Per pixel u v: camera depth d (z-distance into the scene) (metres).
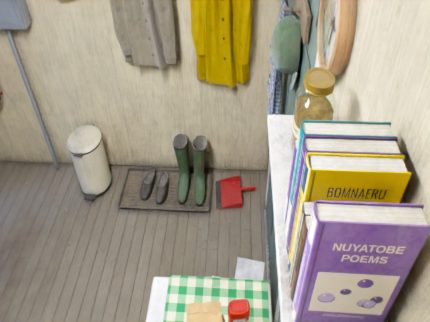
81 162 2.707
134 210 2.838
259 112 2.712
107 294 2.407
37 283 2.471
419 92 0.551
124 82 2.644
